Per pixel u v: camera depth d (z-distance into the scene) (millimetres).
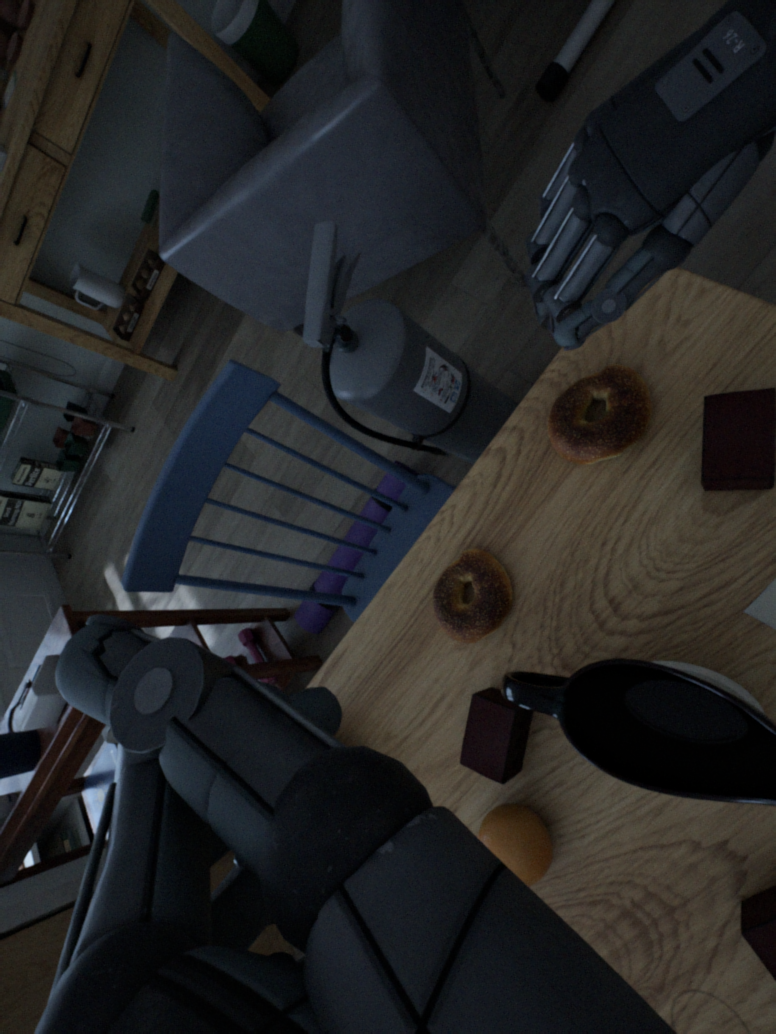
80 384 2736
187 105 1301
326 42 2119
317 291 849
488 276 1506
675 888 449
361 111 903
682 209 275
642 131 272
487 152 1565
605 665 403
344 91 903
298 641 1780
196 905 74
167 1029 53
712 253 1159
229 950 63
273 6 2263
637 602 496
